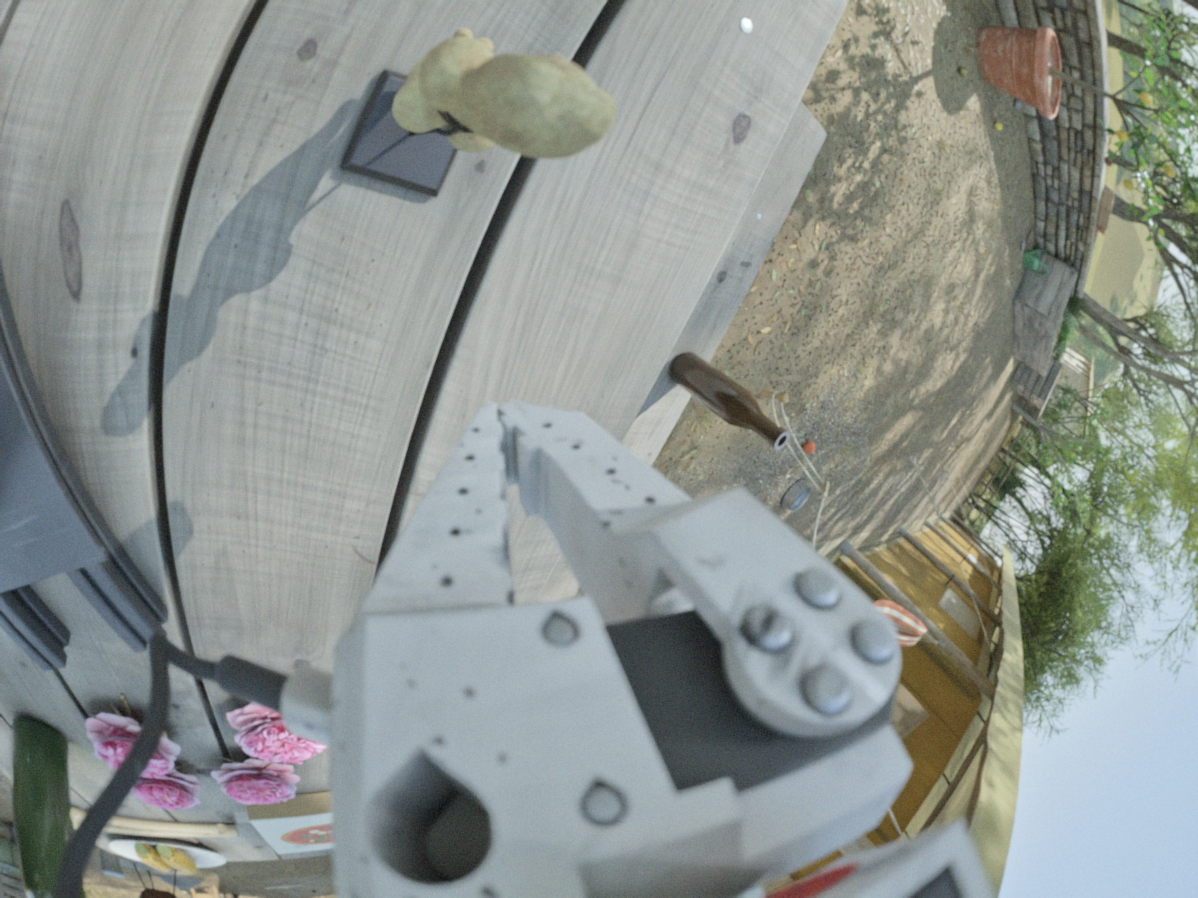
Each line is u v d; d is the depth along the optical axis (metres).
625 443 0.805
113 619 0.151
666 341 0.296
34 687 0.136
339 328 0.188
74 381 0.116
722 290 0.714
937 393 3.206
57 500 0.106
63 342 0.105
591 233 0.226
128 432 0.146
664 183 0.227
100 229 0.097
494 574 0.063
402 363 0.215
